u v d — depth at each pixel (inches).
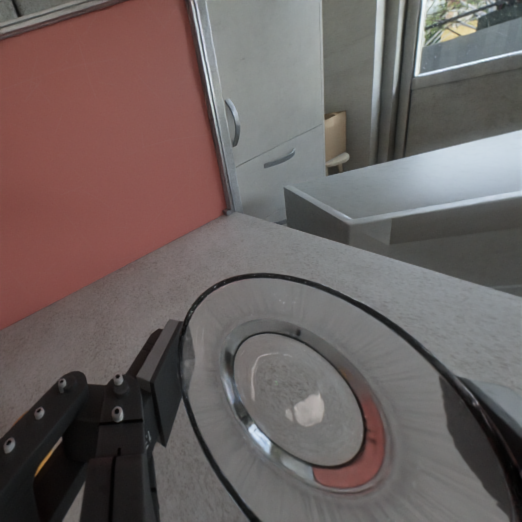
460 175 22.63
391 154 58.89
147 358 2.94
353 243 22.90
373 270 14.65
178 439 10.74
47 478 2.37
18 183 20.79
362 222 21.90
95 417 2.41
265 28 30.63
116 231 24.97
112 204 23.99
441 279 12.70
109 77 20.63
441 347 10.21
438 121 50.33
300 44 33.03
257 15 29.80
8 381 17.59
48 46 18.68
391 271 14.16
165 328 3.52
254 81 32.16
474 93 44.83
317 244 18.41
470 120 46.57
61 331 20.44
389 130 56.19
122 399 2.36
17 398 15.95
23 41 18.11
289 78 33.93
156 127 23.15
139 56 20.90
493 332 10.02
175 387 3.01
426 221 20.44
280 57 32.52
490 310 10.72
